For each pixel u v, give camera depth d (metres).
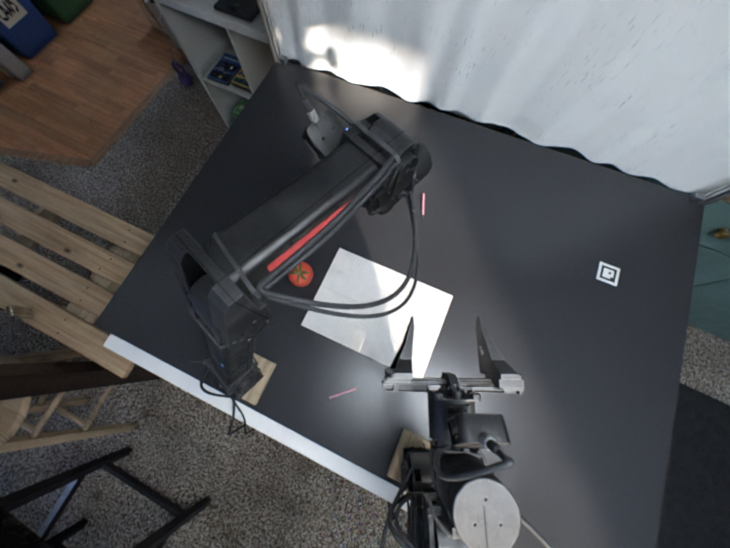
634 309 0.639
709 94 0.541
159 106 1.986
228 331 0.257
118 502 1.332
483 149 0.766
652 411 0.581
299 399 0.605
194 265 0.287
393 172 0.299
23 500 0.938
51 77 2.085
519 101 0.708
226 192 0.749
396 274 0.675
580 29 0.541
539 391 0.597
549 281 0.662
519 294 0.655
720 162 0.623
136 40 2.168
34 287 1.638
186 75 1.946
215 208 0.737
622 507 0.538
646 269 0.664
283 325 0.649
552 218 0.705
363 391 0.606
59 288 0.980
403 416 0.590
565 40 0.565
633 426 0.575
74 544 1.291
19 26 2.010
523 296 0.653
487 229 0.702
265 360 0.619
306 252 0.236
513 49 0.605
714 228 0.866
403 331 0.638
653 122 0.613
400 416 0.591
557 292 0.654
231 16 1.117
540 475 0.555
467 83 0.722
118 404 1.451
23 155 1.891
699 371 1.425
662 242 0.681
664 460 0.557
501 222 0.706
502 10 0.564
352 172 0.285
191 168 1.836
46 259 1.011
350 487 1.325
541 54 0.600
